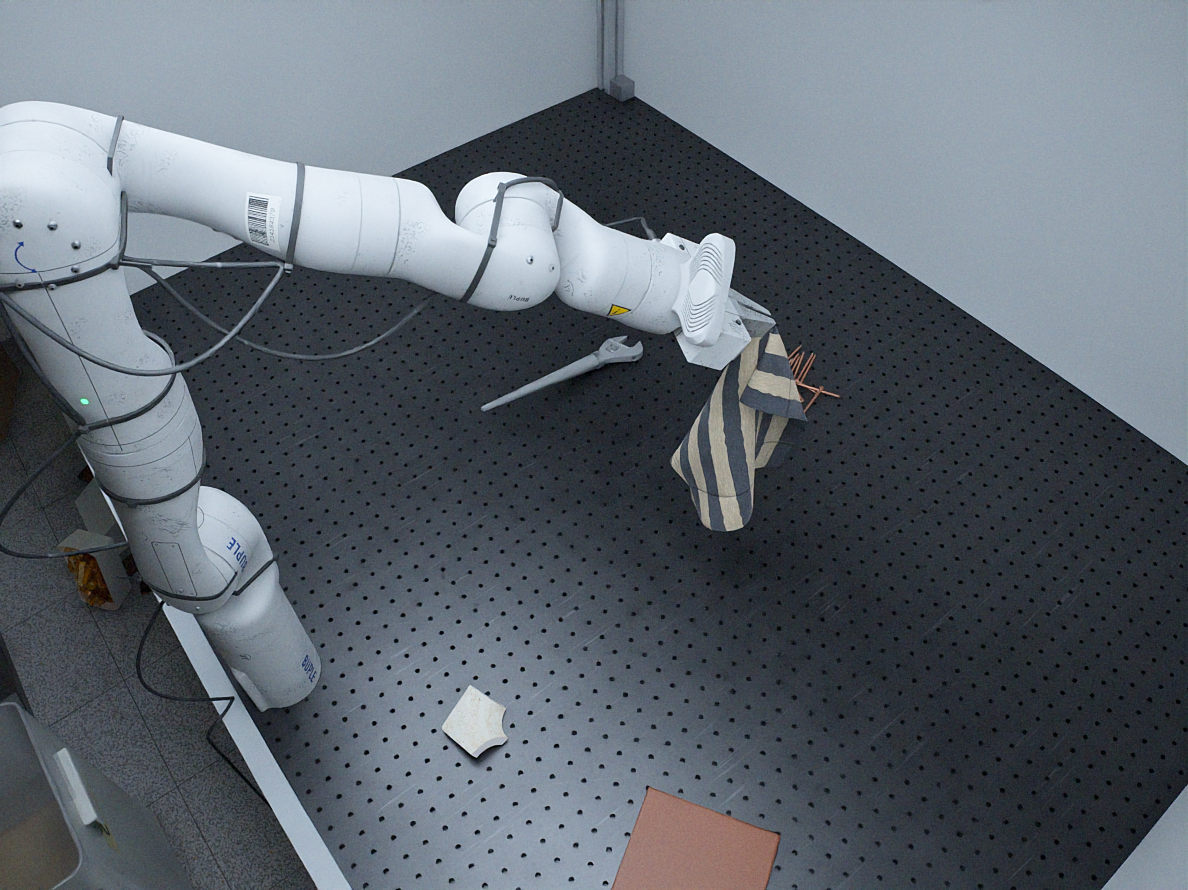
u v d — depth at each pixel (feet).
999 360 4.612
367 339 4.775
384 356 4.695
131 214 4.748
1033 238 4.269
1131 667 3.546
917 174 4.640
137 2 4.097
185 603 2.768
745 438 3.161
